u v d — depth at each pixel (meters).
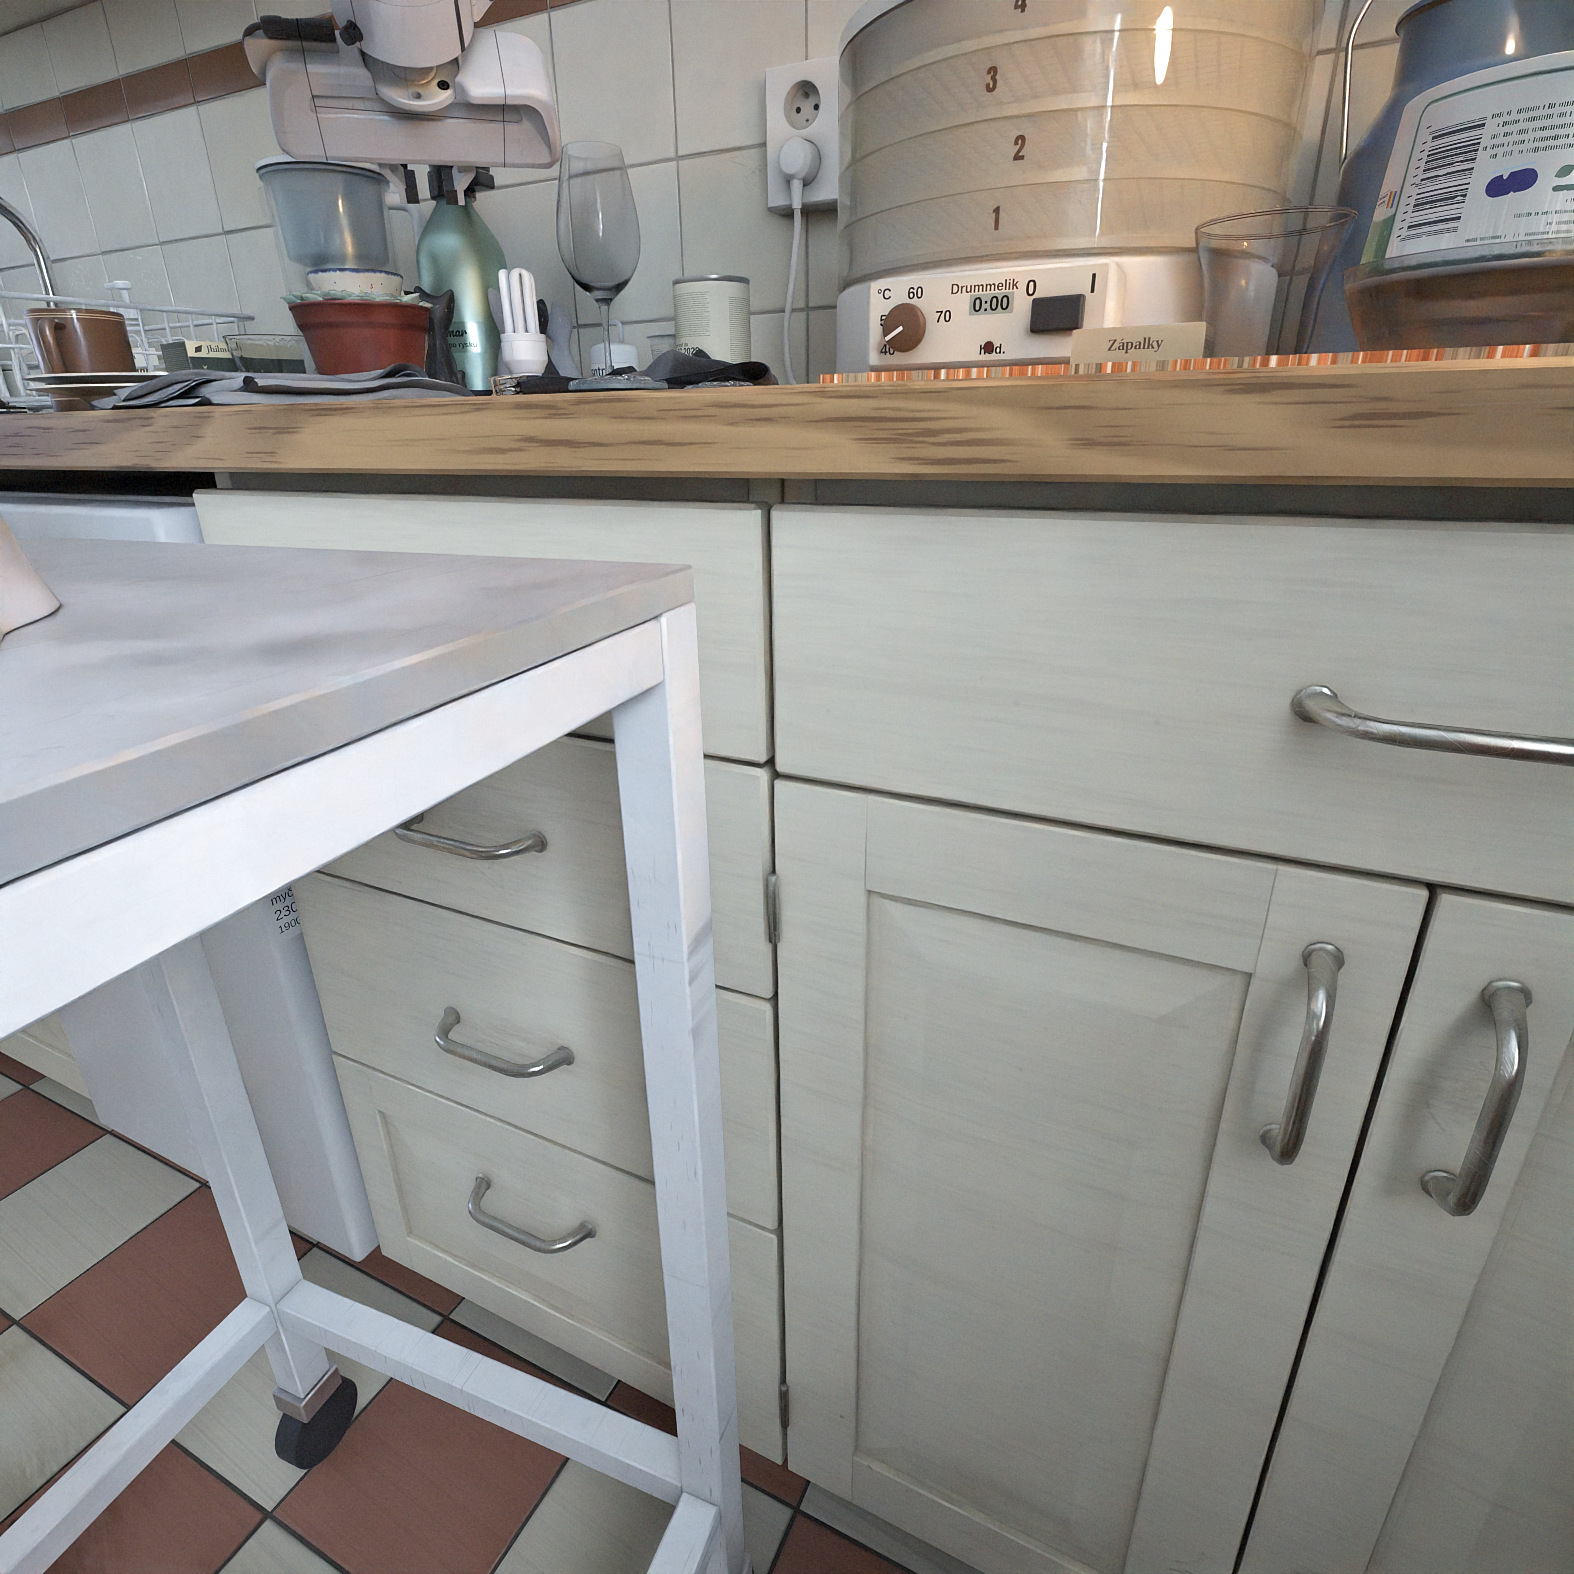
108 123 1.311
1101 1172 0.479
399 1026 0.736
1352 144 0.718
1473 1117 0.382
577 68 0.975
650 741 0.393
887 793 0.465
